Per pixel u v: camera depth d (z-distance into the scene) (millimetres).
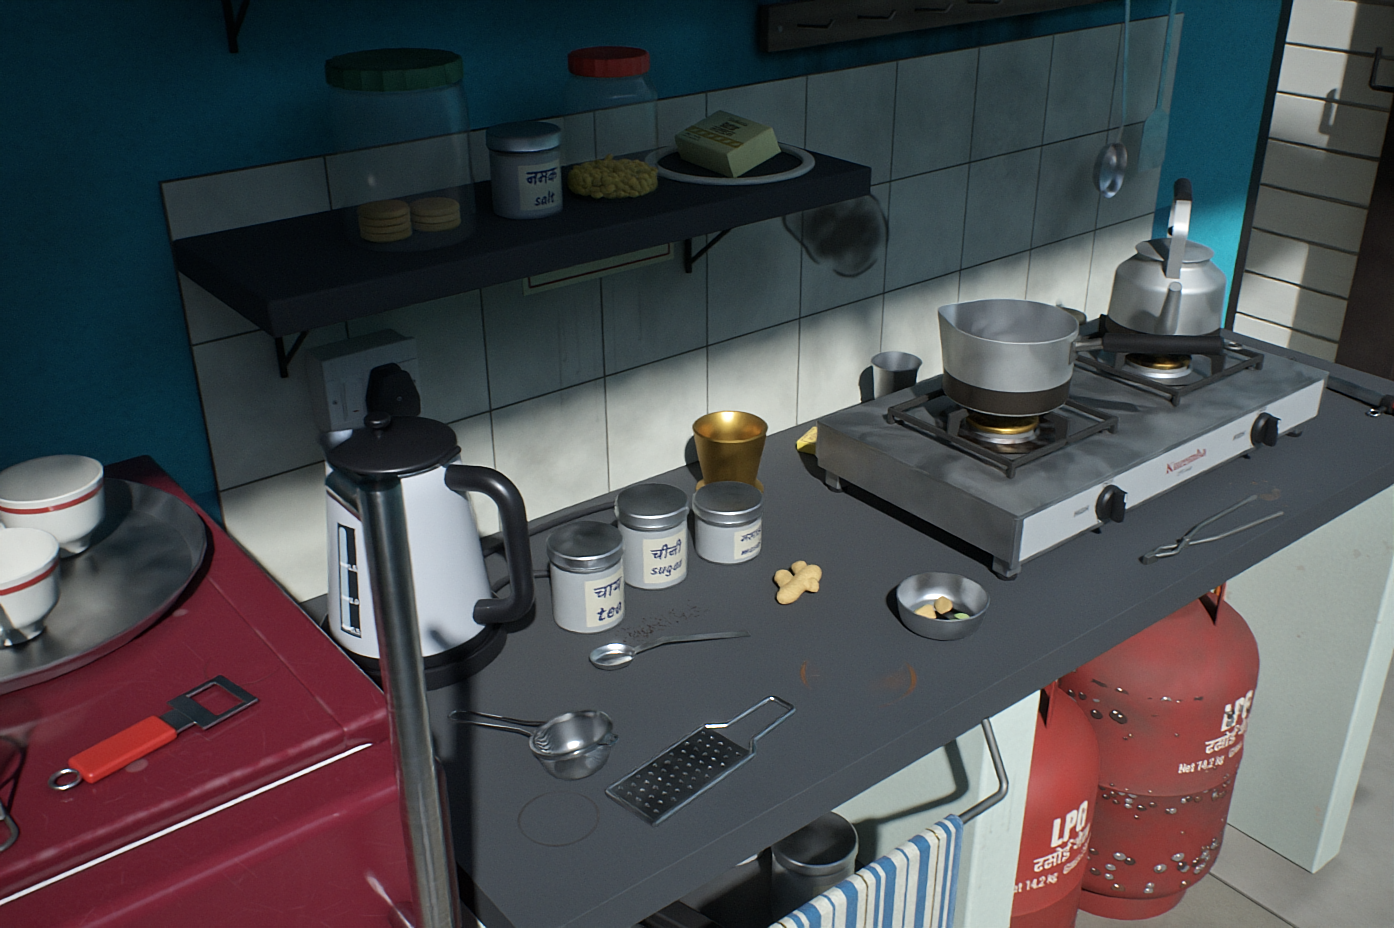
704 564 1466
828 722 1218
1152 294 1630
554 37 1361
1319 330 3160
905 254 1796
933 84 1715
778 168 1392
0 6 1049
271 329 1048
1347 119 2969
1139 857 1970
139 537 1055
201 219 1196
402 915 826
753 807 1117
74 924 705
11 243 1113
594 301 1500
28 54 1072
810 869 1437
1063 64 1861
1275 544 1550
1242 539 1508
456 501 1239
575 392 1529
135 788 793
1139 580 1431
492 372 1448
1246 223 2349
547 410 1513
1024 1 1743
